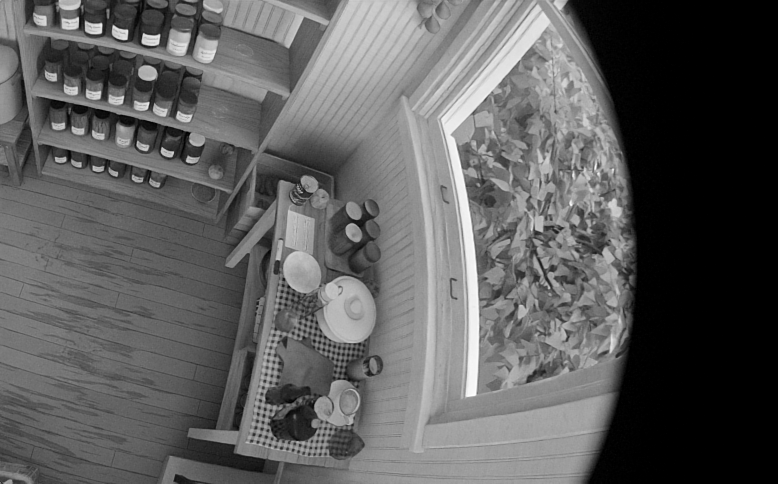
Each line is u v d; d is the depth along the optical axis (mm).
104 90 1700
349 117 1593
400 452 924
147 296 2119
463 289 901
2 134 1914
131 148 2011
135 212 2280
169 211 2286
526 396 541
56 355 2011
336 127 1682
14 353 2010
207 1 1272
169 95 1538
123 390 1955
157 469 1821
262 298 1816
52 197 2306
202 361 2005
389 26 1095
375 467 1014
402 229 1259
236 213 2070
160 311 2092
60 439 1870
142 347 2029
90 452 1850
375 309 1222
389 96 1382
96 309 2093
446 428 752
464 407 760
